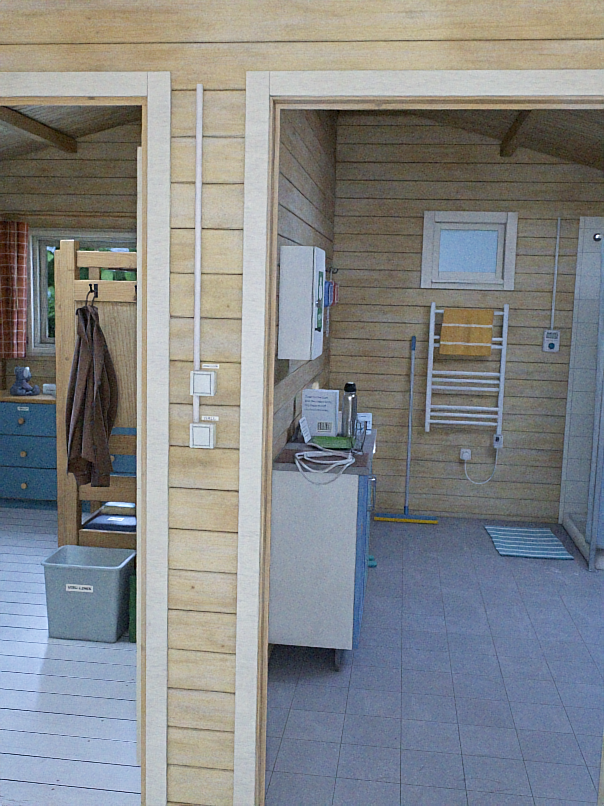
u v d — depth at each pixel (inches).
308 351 128.31
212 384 85.60
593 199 208.64
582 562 188.22
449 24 79.68
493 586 171.06
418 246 215.49
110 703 119.15
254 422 86.65
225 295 85.82
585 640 145.27
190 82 83.47
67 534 148.65
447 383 219.14
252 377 86.05
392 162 213.83
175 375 87.60
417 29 80.11
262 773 94.20
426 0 79.66
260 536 88.69
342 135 214.26
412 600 161.99
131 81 83.66
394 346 219.63
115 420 144.33
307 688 124.92
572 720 117.60
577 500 218.59
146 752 93.15
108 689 123.28
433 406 217.21
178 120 84.11
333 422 150.37
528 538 204.96
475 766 105.44
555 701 123.00
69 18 84.13
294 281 127.17
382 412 222.31
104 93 84.15
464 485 222.09
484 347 213.00
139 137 220.87
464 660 135.99
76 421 138.33
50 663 131.20
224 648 90.92
